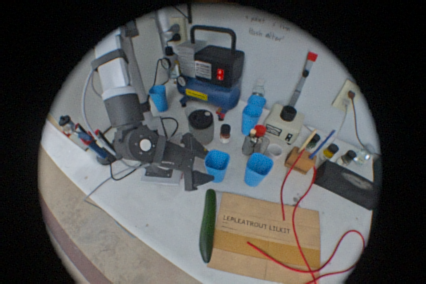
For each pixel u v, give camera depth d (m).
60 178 1.506
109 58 0.197
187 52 0.462
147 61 0.607
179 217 0.426
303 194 0.453
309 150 0.523
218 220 0.416
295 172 0.492
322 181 0.439
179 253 0.380
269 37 0.435
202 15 0.465
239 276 0.351
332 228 0.398
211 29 0.394
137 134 0.233
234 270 0.354
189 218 0.424
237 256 0.370
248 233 0.397
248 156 0.527
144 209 0.439
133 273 1.077
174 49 0.642
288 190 0.461
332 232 0.392
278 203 0.436
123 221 0.421
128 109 0.224
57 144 0.584
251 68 0.554
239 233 0.398
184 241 0.395
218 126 0.601
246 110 0.531
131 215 0.430
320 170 0.454
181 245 0.390
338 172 0.414
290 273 0.345
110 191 0.469
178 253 0.380
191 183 0.344
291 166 0.492
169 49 0.514
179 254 0.379
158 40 0.594
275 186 0.468
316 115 0.561
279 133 0.526
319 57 0.401
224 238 0.393
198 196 0.457
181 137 0.371
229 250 0.378
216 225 0.409
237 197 0.448
